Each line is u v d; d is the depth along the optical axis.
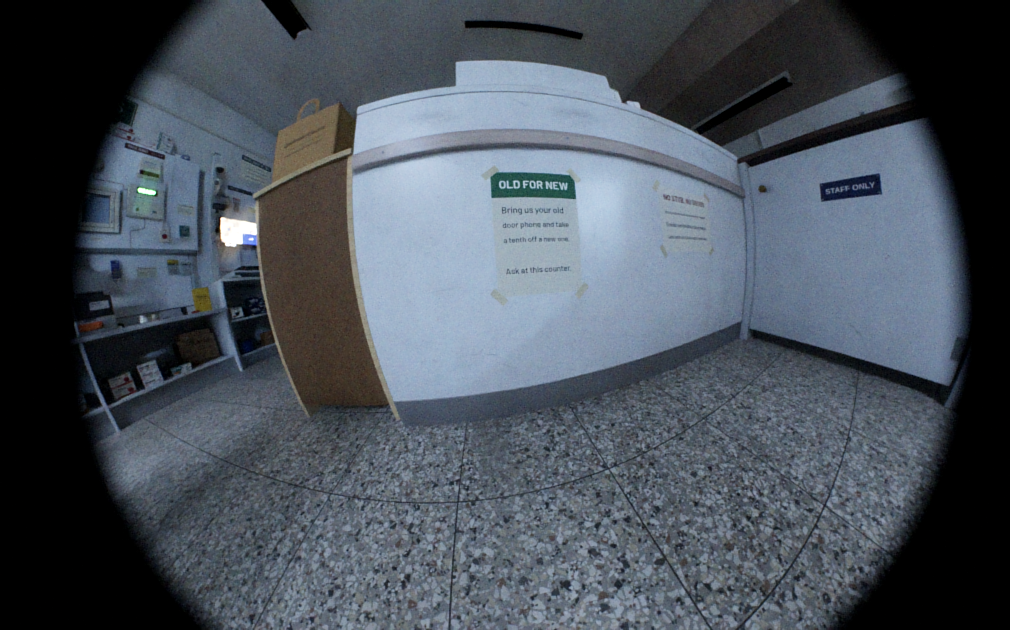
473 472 0.315
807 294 0.323
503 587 0.118
